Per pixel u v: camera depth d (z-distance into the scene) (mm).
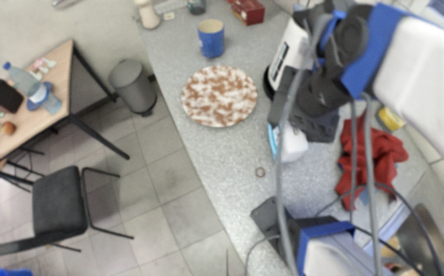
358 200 353
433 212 312
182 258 1049
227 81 500
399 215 323
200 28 502
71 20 875
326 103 195
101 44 1137
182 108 471
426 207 324
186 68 534
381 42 83
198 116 439
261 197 370
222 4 712
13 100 673
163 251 1067
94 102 1524
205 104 468
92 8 897
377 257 67
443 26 258
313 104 220
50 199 768
